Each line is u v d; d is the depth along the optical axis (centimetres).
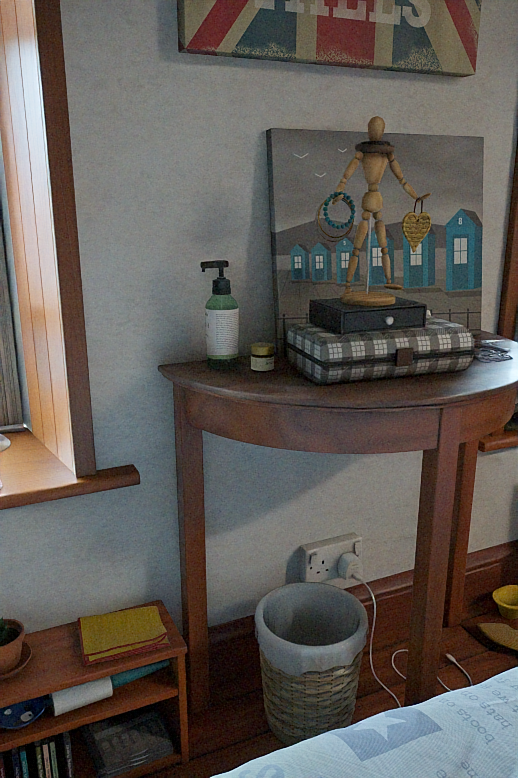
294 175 119.8
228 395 105.2
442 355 109.7
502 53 135.1
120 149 108.7
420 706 67.2
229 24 107.5
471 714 64.5
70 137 103.5
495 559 172.9
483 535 171.0
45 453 129.5
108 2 102.4
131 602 132.0
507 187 144.7
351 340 104.9
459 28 125.5
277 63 116.0
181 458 121.0
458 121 134.9
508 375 112.3
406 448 105.0
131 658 115.1
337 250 125.8
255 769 58.7
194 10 104.7
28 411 140.0
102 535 125.5
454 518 156.6
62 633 121.6
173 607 136.5
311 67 118.8
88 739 124.6
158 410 123.6
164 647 117.7
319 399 99.7
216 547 137.1
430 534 111.1
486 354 126.9
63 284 108.6
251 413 107.1
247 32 109.1
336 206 124.3
